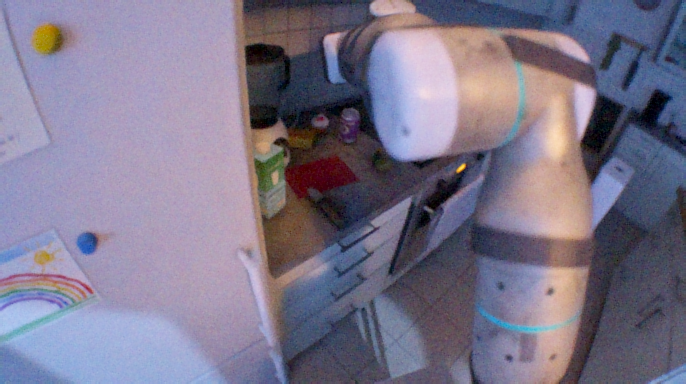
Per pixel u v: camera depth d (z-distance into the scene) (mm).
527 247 188
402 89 179
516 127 196
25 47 165
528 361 204
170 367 543
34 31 162
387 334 1458
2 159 188
